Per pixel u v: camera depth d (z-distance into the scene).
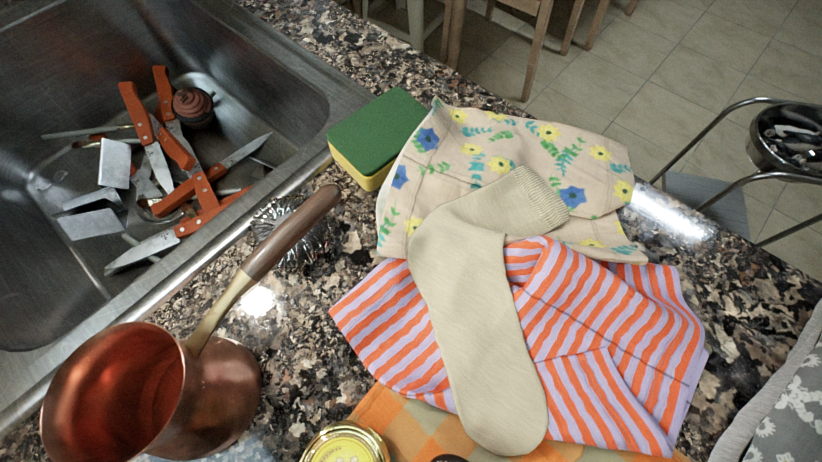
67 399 0.196
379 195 0.328
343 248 0.324
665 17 1.837
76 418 0.197
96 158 0.594
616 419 0.245
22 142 0.557
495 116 0.381
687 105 1.573
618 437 0.239
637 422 0.243
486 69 1.707
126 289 0.310
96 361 0.208
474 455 0.250
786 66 1.660
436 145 0.336
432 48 1.783
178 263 0.319
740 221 1.103
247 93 0.589
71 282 0.453
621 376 0.267
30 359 0.286
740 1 1.877
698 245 0.316
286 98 0.489
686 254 0.312
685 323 0.268
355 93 0.405
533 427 0.244
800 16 1.811
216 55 0.570
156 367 0.267
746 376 0.268
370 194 0.348
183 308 0.304
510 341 0.271
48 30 0.509
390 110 0.347
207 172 0.552
